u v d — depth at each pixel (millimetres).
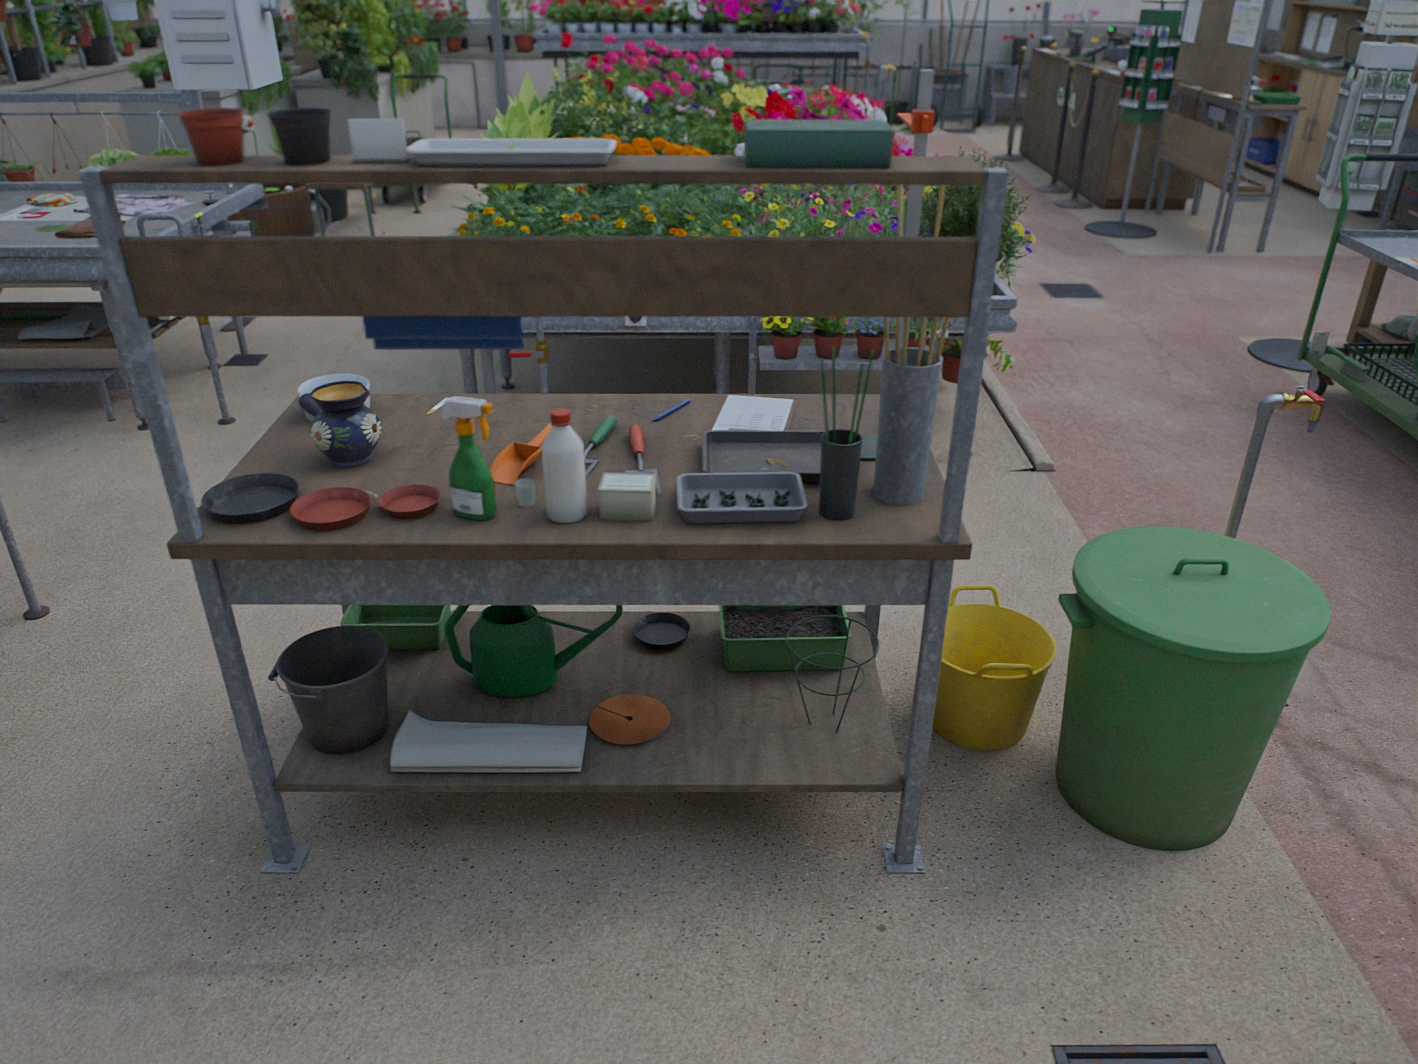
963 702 2503
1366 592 3204
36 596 3163
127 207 4494
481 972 2015
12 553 2967
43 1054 1859
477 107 10957
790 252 1594
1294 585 2150
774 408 2349
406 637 2526
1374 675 2840
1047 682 2811
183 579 3250
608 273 1609
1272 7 9231
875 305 1635
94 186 1538
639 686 2428
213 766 2514
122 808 2391
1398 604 3146
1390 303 5799
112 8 4643
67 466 3947
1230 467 3968
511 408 2362
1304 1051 1872
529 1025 1916
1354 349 4450
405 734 2200
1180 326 5428
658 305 1634
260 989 1979
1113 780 2250
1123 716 2162
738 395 2434
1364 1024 1919
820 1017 1932
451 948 2063
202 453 4049
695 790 2154
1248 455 2477
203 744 2583
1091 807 2332
